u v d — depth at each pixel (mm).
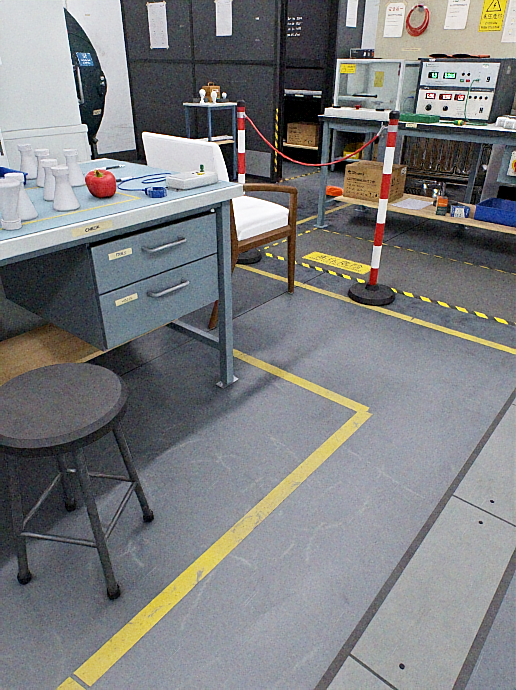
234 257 2335
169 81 5691
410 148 4231
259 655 1083
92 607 1174
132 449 1653
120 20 5779
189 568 1266
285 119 6722
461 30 3400
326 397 1919
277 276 2997
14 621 1143
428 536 1359
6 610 1166
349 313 2567
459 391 1965
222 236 1682
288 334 2362
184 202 1446
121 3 5700
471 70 3079
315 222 4023
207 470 1572
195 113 5619
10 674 1045
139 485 1316
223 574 1253
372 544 1336
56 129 1917
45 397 1067
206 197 1508
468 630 1134
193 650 1091
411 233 3788
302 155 6765
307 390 1961
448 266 3164
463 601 1195
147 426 1758
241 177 3006
